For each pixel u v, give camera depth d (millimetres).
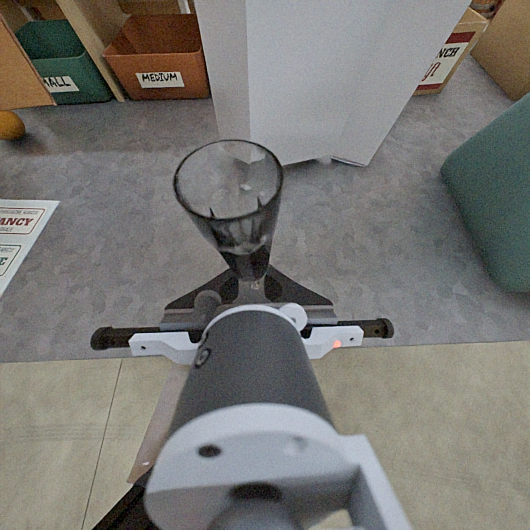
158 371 965
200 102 415
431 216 282
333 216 286
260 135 251
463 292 236
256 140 255
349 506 55
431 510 751
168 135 371
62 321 231
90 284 250
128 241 275
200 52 353
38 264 263
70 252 270
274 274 175
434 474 792
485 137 252
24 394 936
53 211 300
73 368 978
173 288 245
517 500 757
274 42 175
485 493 767
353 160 321
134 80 384
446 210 286
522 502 754
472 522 736
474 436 838
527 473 788
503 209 229
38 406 915
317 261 257
